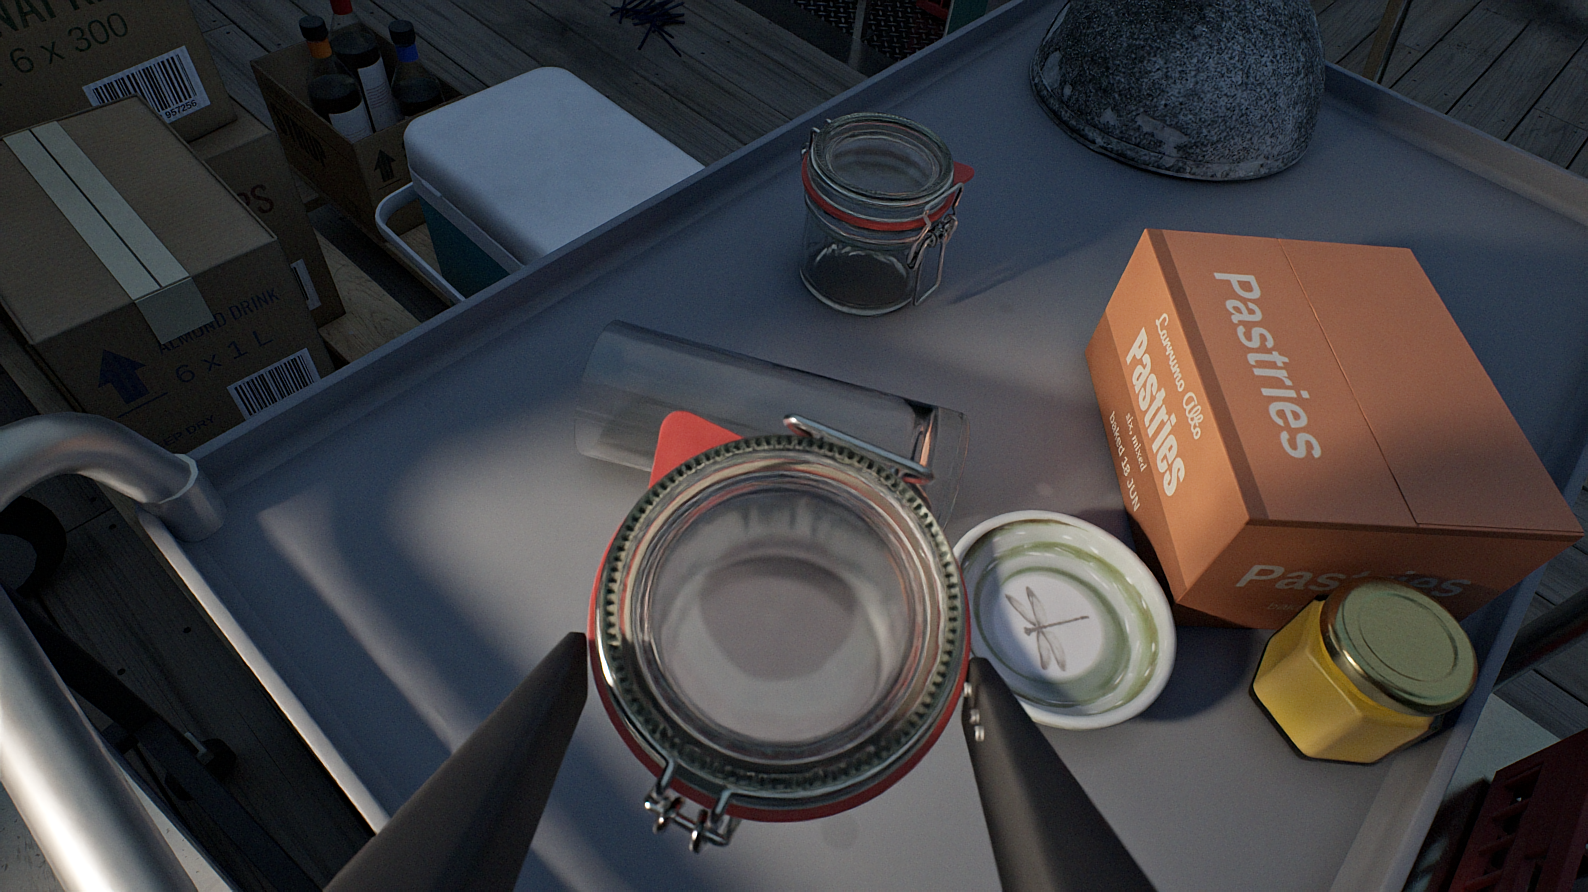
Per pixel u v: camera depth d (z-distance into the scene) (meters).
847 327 0.495
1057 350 0.498
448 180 1.124
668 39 2.239
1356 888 0.335
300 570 0.381
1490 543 0.346
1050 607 0.392
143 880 0.231
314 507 0.400
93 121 0.944
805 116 0.573
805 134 0.580
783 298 0.504
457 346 0.459
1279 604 0.385
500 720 0.157
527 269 0.469
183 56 1.077
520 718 0.158
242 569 0.379
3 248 0.825
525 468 0.422
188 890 0.236
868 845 0.335
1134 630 0.385
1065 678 0.372
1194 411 0.377
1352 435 0.363
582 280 0.498
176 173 0.906
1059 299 0.523
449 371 0.453
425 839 0.128
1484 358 0.524
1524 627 0.988
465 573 0.387
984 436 0.457
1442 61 2.516
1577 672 1.383
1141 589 0.389
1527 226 0.607
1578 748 0.897
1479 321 0.544
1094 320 0.515
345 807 1.119
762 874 0.326
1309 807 0.357
